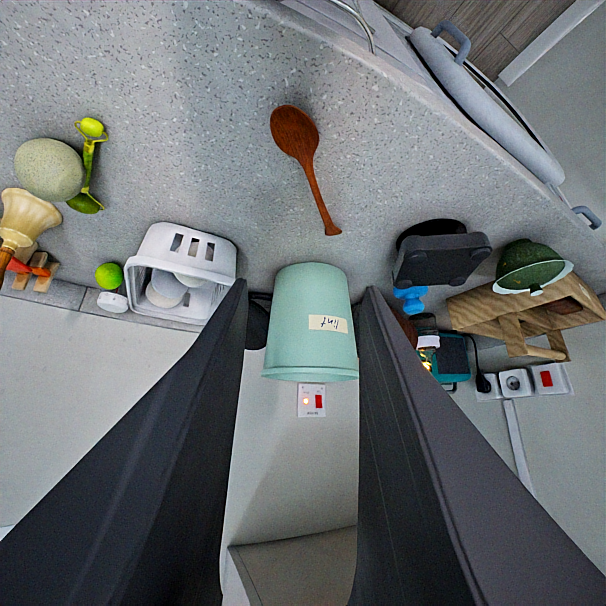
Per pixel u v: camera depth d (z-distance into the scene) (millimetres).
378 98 193
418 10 737
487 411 711
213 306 477
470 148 225
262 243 387
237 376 74
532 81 763
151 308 484
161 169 266
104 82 182
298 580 377
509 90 842
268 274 477
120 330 583
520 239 343
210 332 60
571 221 301
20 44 153
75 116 207
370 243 376
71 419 466
